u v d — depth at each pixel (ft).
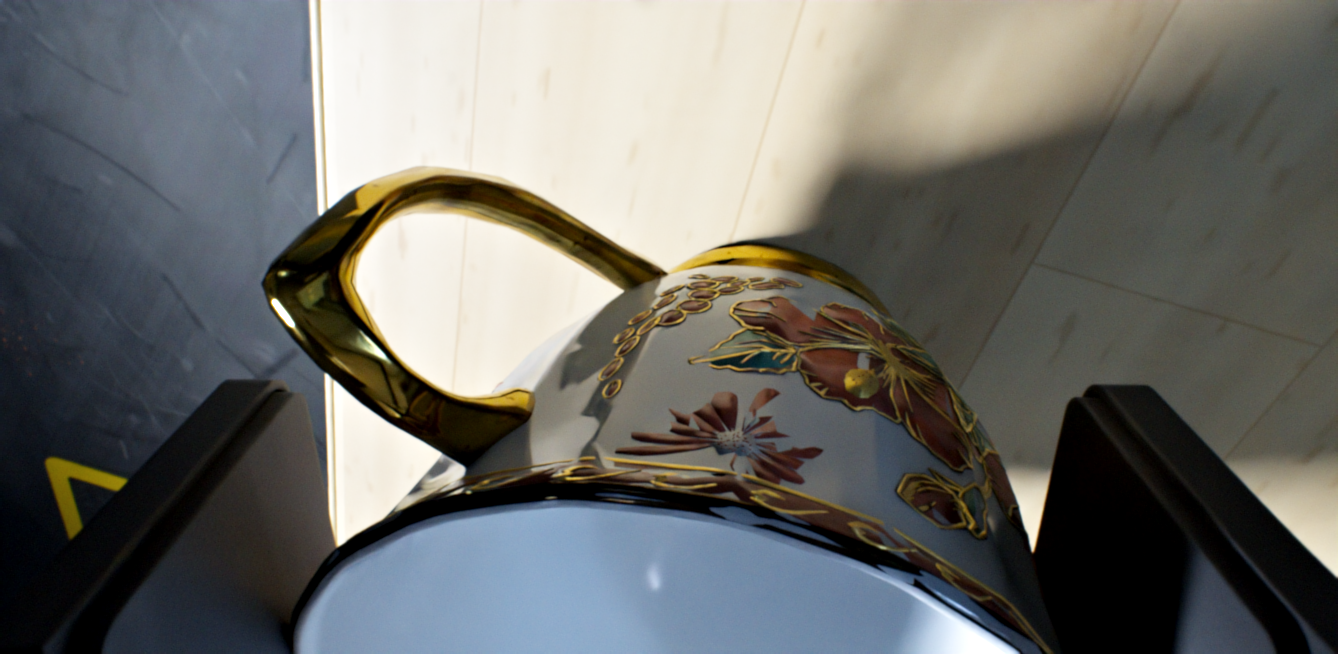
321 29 0.442
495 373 0.551
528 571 0.447
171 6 3.621
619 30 0.409
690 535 0.509
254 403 0.291
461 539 0.400
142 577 0.222
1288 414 0.454
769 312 0.327
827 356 0.314
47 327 4.921
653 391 0.284
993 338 0.463
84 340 4.921
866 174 0.425
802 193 0.437
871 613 0.454
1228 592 0.220
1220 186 0.395
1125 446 0.275
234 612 0.266
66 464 5.630
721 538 0.509
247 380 0.305
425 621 0.380
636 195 0.457
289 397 0.302
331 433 0.616
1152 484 0.257
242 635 0.271
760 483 0.241
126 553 0.224
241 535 0.269
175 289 4.549
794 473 0.251
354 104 0.460
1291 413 0.453
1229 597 0.219
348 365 0.247
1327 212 0.392
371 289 0.531
